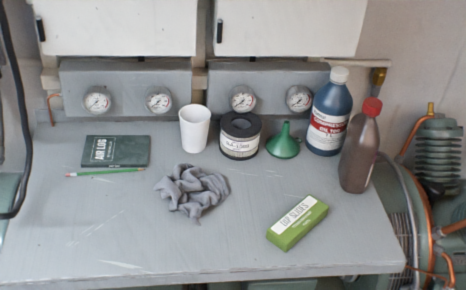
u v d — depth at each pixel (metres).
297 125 1.419
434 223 1.466
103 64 1.250
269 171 1.275
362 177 1.196
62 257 1.046
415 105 1.660
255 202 1.194
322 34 1.110
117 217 1.133
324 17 1.086
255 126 1.274
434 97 1.648
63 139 1.309
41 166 1.233
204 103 1.564
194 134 1.259
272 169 1.281
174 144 1.325
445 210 1.506
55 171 1.224
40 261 1.036
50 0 0.999
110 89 1.258
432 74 1.591
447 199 1.540
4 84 1.449
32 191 1.172
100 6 1.017
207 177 1.205
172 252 1.073
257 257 1.079
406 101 1.646
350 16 1.091
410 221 1.339
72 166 1.240
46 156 1.259
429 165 1.518
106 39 1.062
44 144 1.291
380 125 1.697
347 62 1.477
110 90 1.260
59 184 1.194
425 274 1.381
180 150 1.309
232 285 1.659
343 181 1.229
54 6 1.007
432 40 1.514
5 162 1.621
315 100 1.260
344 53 1.147
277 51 1.124
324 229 1.149
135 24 1.048
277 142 1.312
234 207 1.178
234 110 1.296
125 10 1.027
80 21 1.032
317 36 1.112
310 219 1.127
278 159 1.310
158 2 1.024
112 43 1.069
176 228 1.121
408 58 1.544
